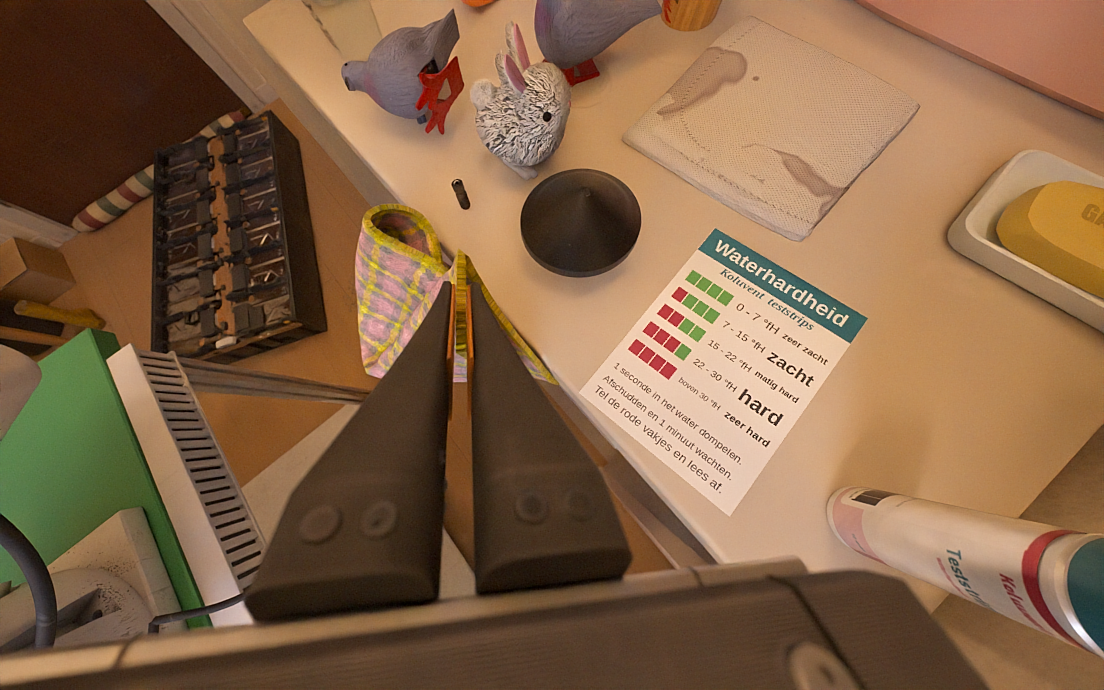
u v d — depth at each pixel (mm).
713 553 186
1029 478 172
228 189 1262
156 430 323
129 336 1296
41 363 354
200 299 1140
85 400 337
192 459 326
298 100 442
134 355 348
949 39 236
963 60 241
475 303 101
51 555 298
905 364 192
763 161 228
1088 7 191
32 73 1106
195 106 1416
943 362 190
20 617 225
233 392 526
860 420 186
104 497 307
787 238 219
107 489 309
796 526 176
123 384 340
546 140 212
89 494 309
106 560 274
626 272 224
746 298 210
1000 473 173
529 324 221
